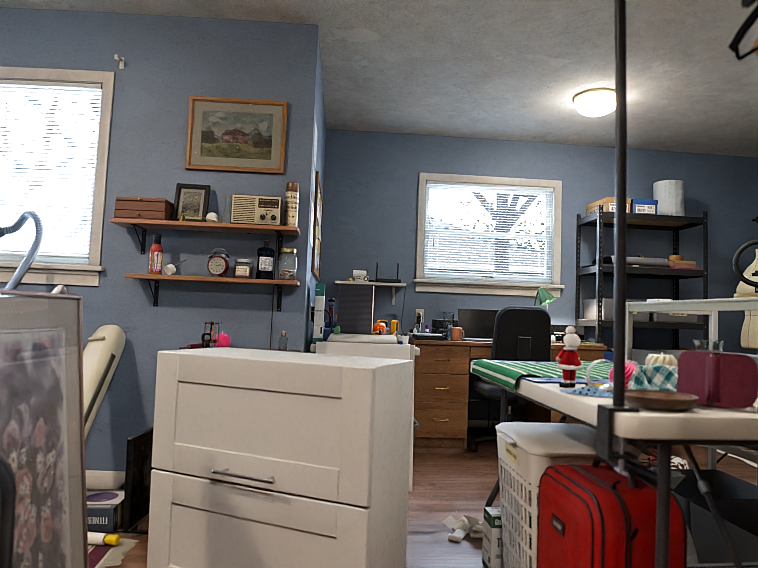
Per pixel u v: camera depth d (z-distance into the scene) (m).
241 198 2.682
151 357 2.764
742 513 1.812
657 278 4.688
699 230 4.768
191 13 2.852
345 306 3.200
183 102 2.853
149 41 2.860
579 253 4.656
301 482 1.568
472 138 4.674
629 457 1.034
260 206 2.689
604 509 1.165
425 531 2.333
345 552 1.503
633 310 2.203
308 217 2.862
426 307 4.559
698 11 2.636
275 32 2.910
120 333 2.668
